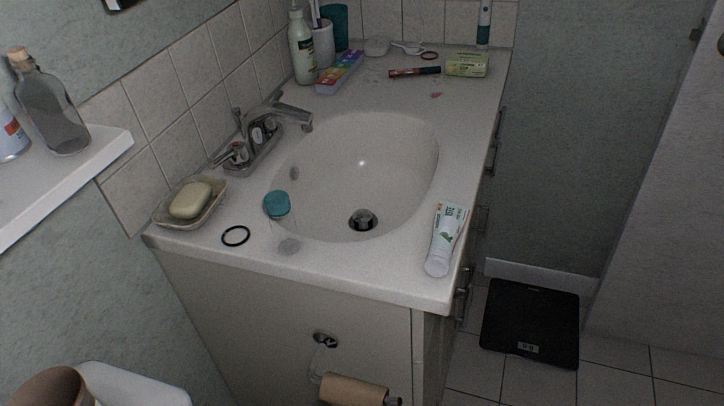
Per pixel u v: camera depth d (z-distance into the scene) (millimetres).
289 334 811
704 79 888
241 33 908
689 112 936
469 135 870
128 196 706
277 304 757
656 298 1283
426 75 1065
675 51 1026
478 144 847
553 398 1330
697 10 965
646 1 984
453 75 1054
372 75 1086
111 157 473
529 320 1499
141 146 714
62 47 578
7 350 574
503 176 1389
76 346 669
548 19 1068
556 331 1462
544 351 1414
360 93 1026
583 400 1319
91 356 698
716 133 947
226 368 1011
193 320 905
